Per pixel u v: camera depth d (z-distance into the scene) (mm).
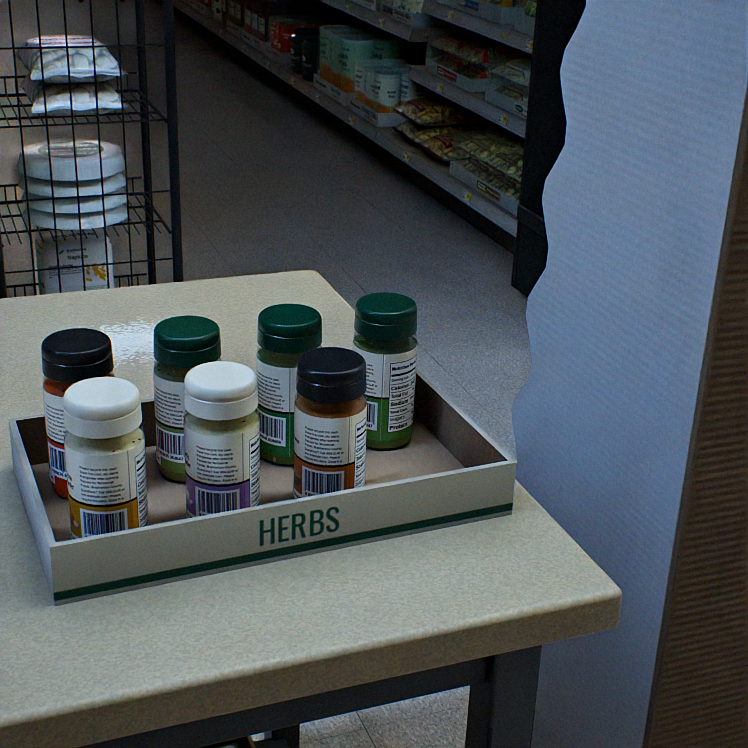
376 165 4534
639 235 969
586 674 1142
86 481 712
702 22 863
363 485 796
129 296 1154
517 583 742
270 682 669
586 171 1034
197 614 702
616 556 1064
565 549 778
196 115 5169
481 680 785
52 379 769
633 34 945
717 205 871
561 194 1078
